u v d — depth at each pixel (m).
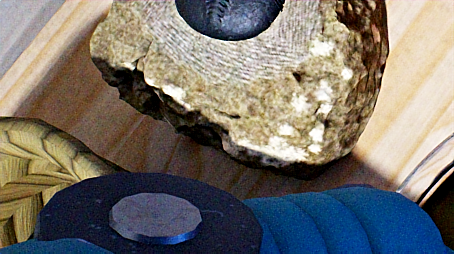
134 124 0.272
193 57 0.235
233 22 0.230
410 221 0.065
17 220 0.238
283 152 0.236
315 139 0.236
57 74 0.282
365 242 0.061
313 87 0.231
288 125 0.231
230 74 0.233
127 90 0.251
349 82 0.235
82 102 0.277
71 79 0.281
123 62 0.242
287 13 0.233
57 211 0.051
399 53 0.265
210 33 0.233
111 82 0.250
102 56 0.244
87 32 0.285
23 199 0.233
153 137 0.269
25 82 0.283
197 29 0.234
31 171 0.222
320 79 0.233
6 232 0.237
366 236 0.062
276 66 0.232
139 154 0.268
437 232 0.068
